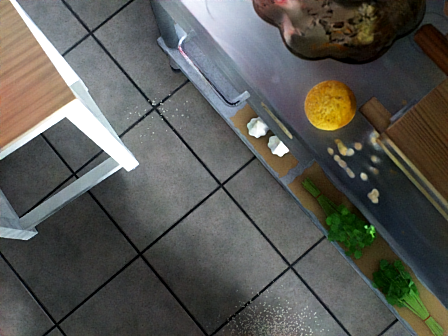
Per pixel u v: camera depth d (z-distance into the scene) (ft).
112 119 6.070
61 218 5.934
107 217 5.931
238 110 5.327
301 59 3.146
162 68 6.140
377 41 3.008
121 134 6.047
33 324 5.792
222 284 5.828
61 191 5.515
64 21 6.221
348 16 2.914
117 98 6.100
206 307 5.799
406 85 3.121
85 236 5.906
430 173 2.798
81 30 6.206
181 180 5.975
